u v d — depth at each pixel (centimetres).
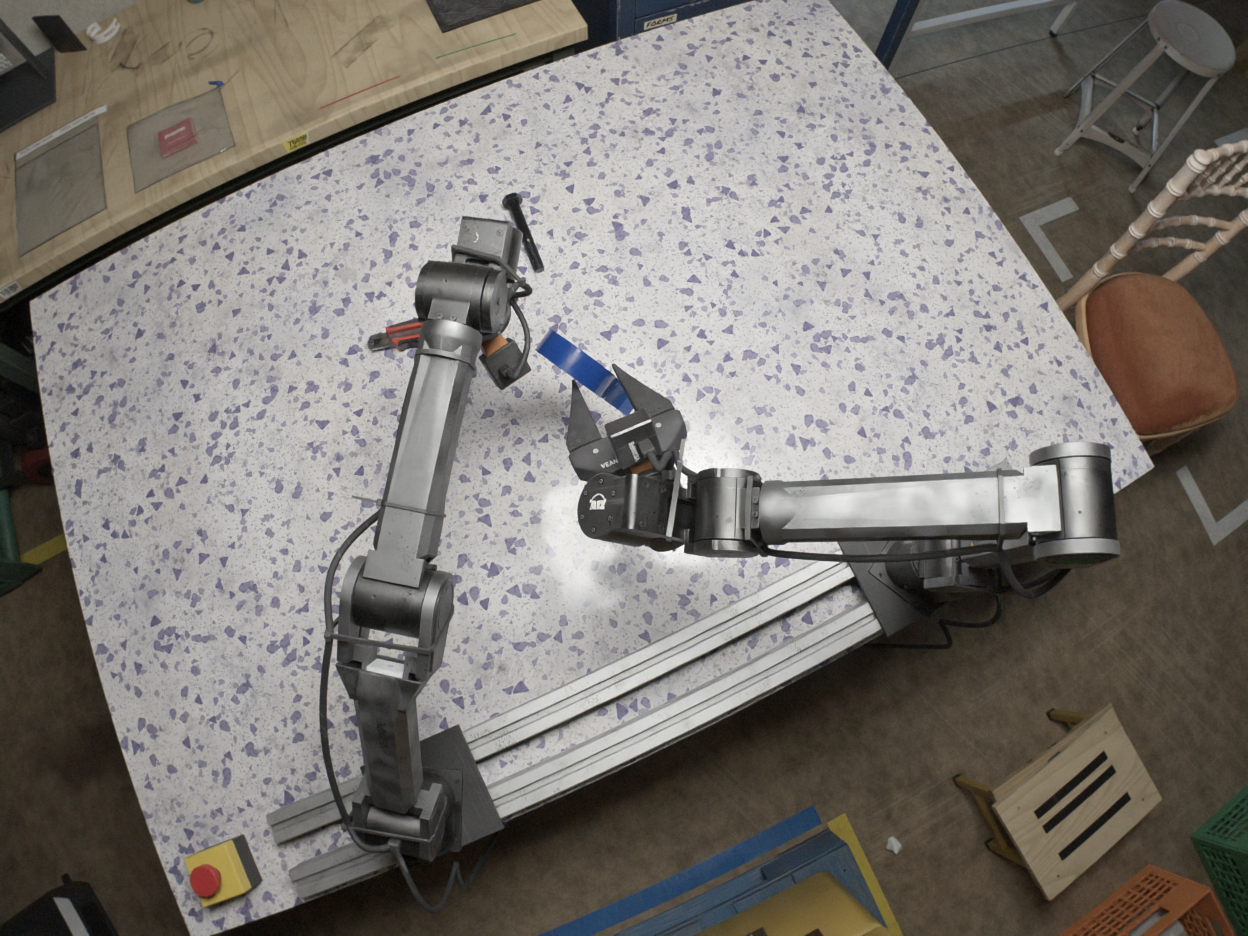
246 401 96.8
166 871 79.1
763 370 98.3
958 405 97.1
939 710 159.0
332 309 100.7
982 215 105.9
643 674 83.4
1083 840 126.4
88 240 103.6
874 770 155.4
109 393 97.2
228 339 99.5
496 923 146.0
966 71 212.1
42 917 128.9
